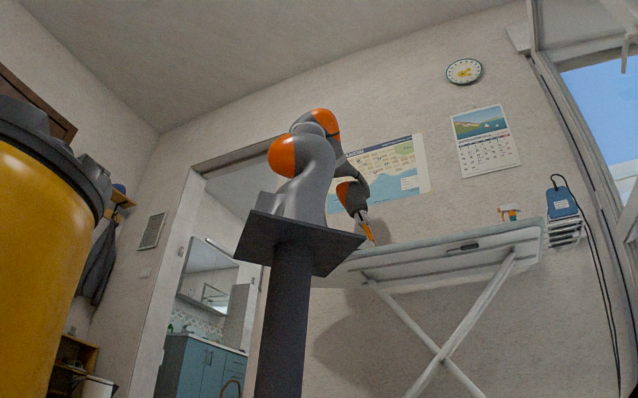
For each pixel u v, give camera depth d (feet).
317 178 3.824
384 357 4.745
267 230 3.272
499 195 5.209
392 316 5.033
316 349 5.302
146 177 11.159
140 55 9.656
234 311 13.287
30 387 3.358
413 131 6.774
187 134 11.314
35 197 3.899
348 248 3.446
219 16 8.591
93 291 8.337
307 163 3.980
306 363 5.244
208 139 10.427
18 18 7.907
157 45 9.366
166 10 8.457
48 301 3.910
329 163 4.007
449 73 7.069
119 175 10.572
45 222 3.984
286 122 8.948
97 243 9.076
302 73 9.908
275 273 3.280
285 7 8.309
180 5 8.340
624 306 3.509
